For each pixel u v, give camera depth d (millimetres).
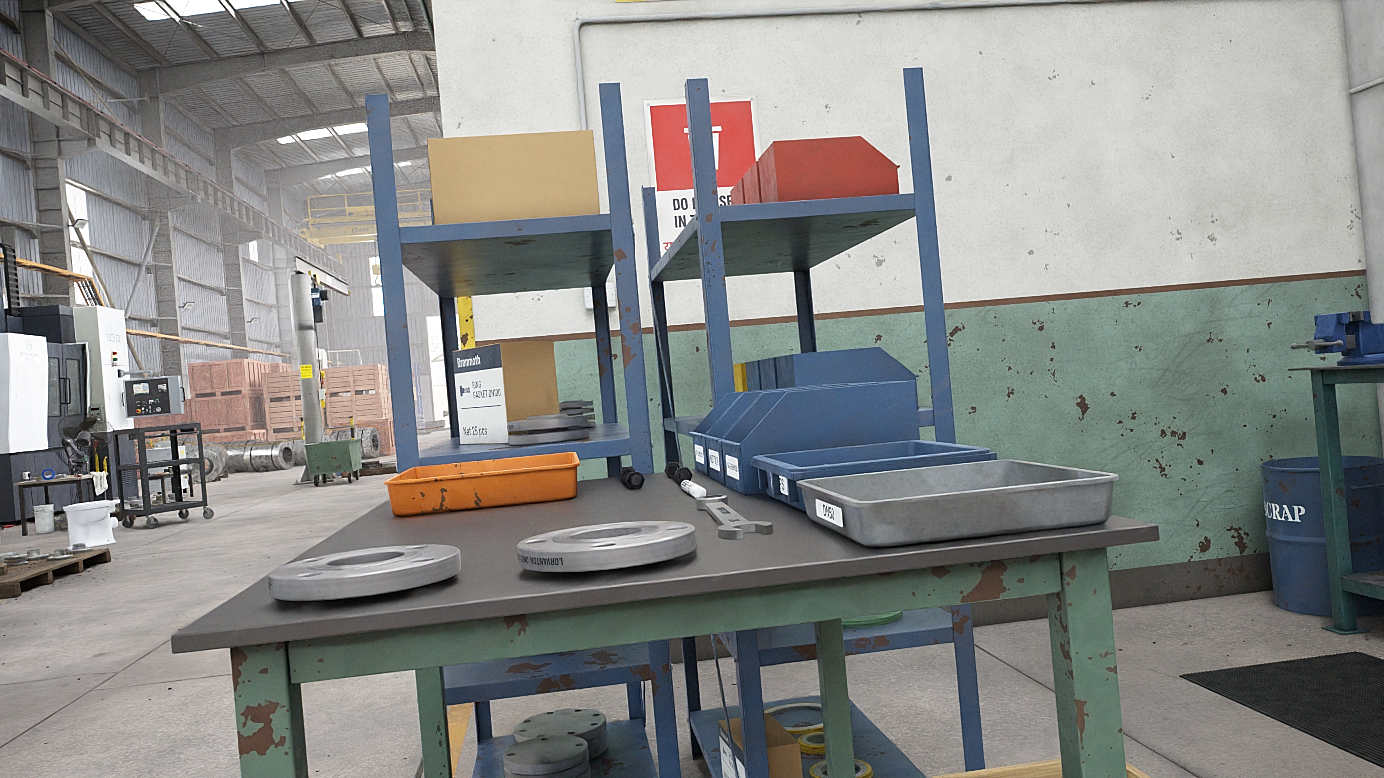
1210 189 4143
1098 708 878
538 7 3812
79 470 11783
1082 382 4061
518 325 3785
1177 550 4102
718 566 839
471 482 1452
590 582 818
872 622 1999
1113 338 4081
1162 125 4121
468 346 3758
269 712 792
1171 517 4101
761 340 3900
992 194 4026
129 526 11364
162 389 15623
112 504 9883
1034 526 867
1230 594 4128
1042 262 4048
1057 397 4047
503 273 2378
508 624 821
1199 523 4115
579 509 1341
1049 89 4062
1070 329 4058
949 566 868
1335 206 4213
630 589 799
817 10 3923
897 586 862
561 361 3803
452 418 2807
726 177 3889
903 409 1362
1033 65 4055
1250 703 2882
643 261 3847
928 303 1946
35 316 15060
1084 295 4068
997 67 4036
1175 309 4116
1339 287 4209
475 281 2486
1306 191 4197
